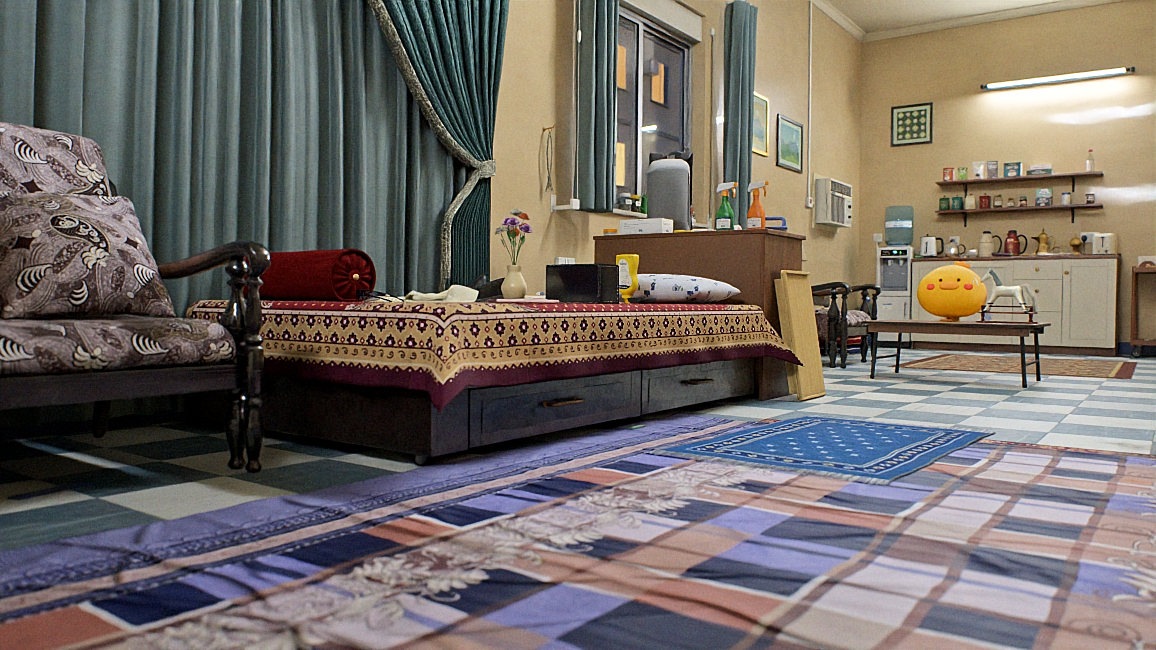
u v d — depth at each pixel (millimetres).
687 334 3067
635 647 1049
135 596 1198
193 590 1231
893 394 4028
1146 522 1662
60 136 2347
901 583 1295
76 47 2544
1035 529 1609
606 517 1681
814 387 3851
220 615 1133
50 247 2037
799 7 7418
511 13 4316
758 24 6732
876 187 8722
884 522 1654
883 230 8686
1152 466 2248
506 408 2359
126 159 2705
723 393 3453
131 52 2710
